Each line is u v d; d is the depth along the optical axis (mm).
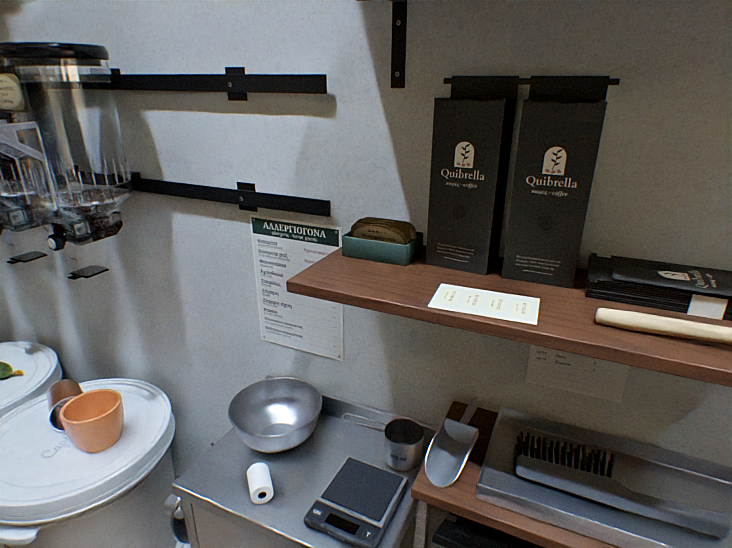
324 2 742
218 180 959
